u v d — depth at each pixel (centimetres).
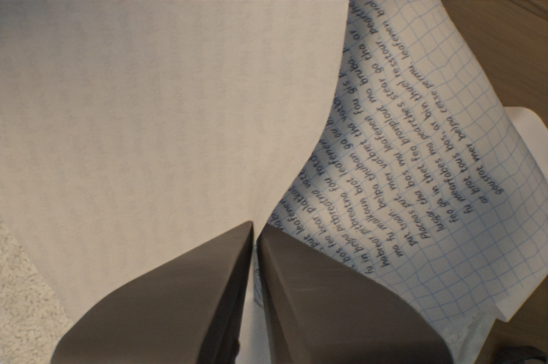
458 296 16.9
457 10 22.3
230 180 14.1
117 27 11.0
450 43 16.2
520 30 23.5
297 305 8.6
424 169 15.9
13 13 10.6
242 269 12.3
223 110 12.6
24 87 11.5
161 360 7.0
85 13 10.7
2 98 11.6
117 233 14.2
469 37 22.7
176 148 13.3
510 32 23.3
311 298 8.9
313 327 7.8
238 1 10.9
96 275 14.4
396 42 15.5
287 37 11.2
